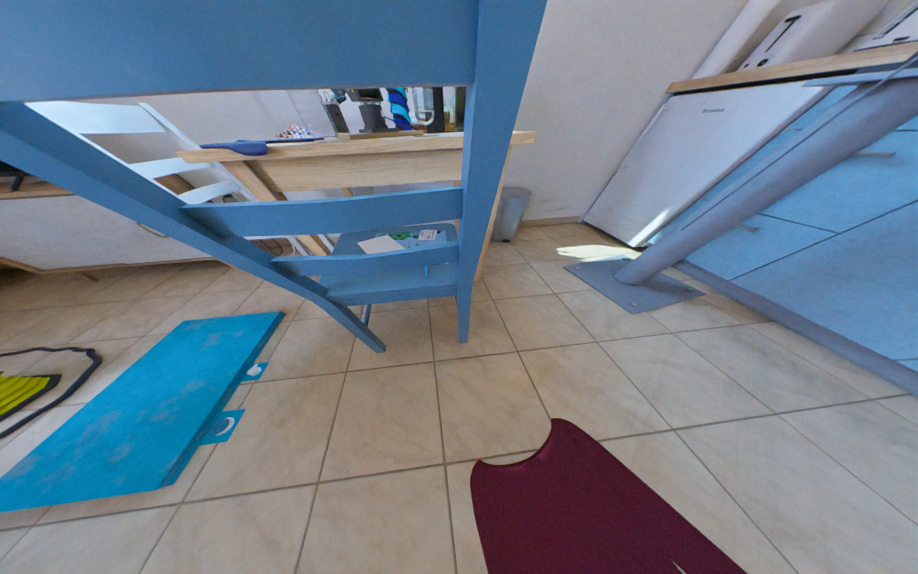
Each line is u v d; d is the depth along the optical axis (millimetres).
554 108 902
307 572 370
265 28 88
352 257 284
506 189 1162
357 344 757
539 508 416
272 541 399
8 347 812
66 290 1113
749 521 395
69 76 96
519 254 1222
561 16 678
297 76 102
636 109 942
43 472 472
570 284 982
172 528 418
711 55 773
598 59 780
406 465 481
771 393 572
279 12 86
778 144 661
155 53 89
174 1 79
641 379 616
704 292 902
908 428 498
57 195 724
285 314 894
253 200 908
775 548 371
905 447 471
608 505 415
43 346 812
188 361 691
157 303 993
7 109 116
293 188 504
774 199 532
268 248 1421
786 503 412
